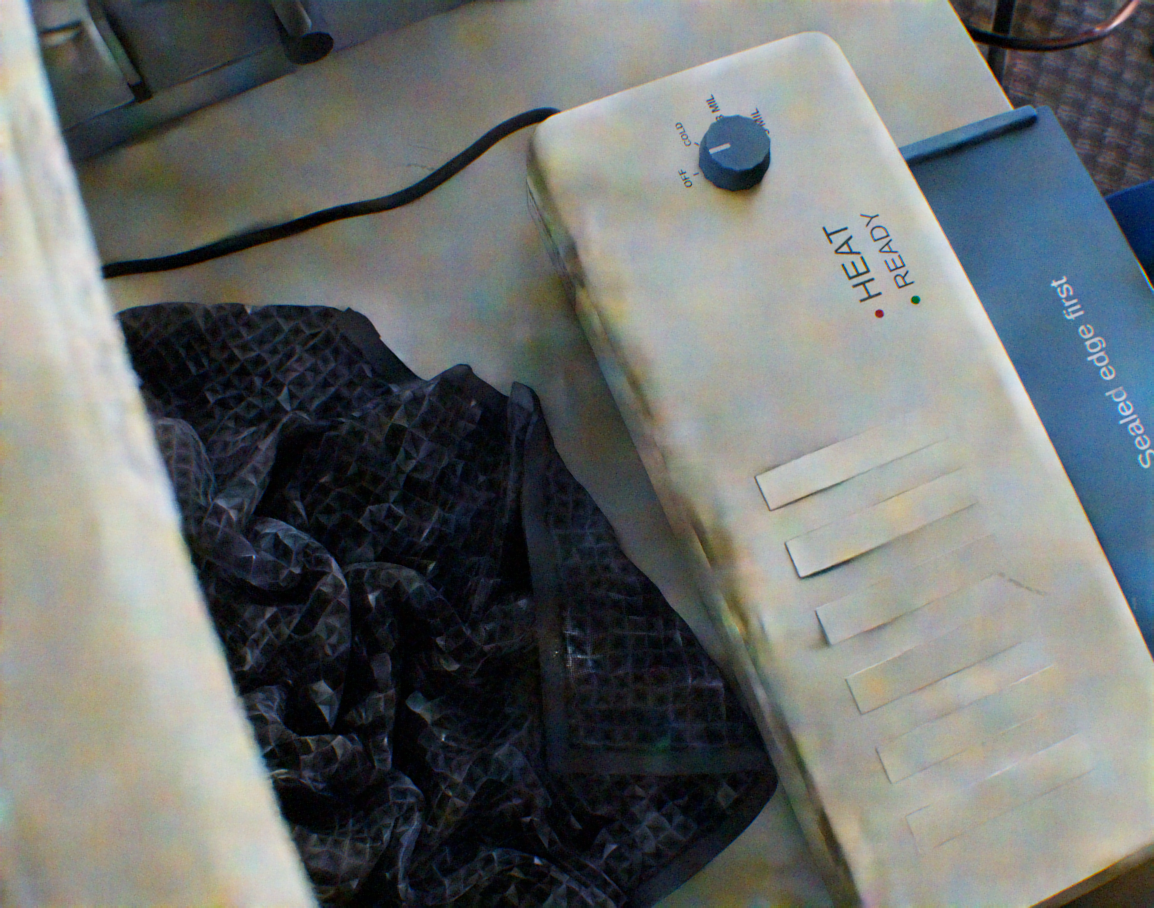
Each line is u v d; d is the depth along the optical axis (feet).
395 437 1.755
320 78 2.021
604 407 1.901
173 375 1.880
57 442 0.287
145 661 0.277
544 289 1.941
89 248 0.355
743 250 1.630
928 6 2.054
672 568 1.851
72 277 0.320
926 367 1.597
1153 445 1.737
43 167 0.330
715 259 1.627
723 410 1.585
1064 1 5.336
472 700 1.796
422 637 1.806
